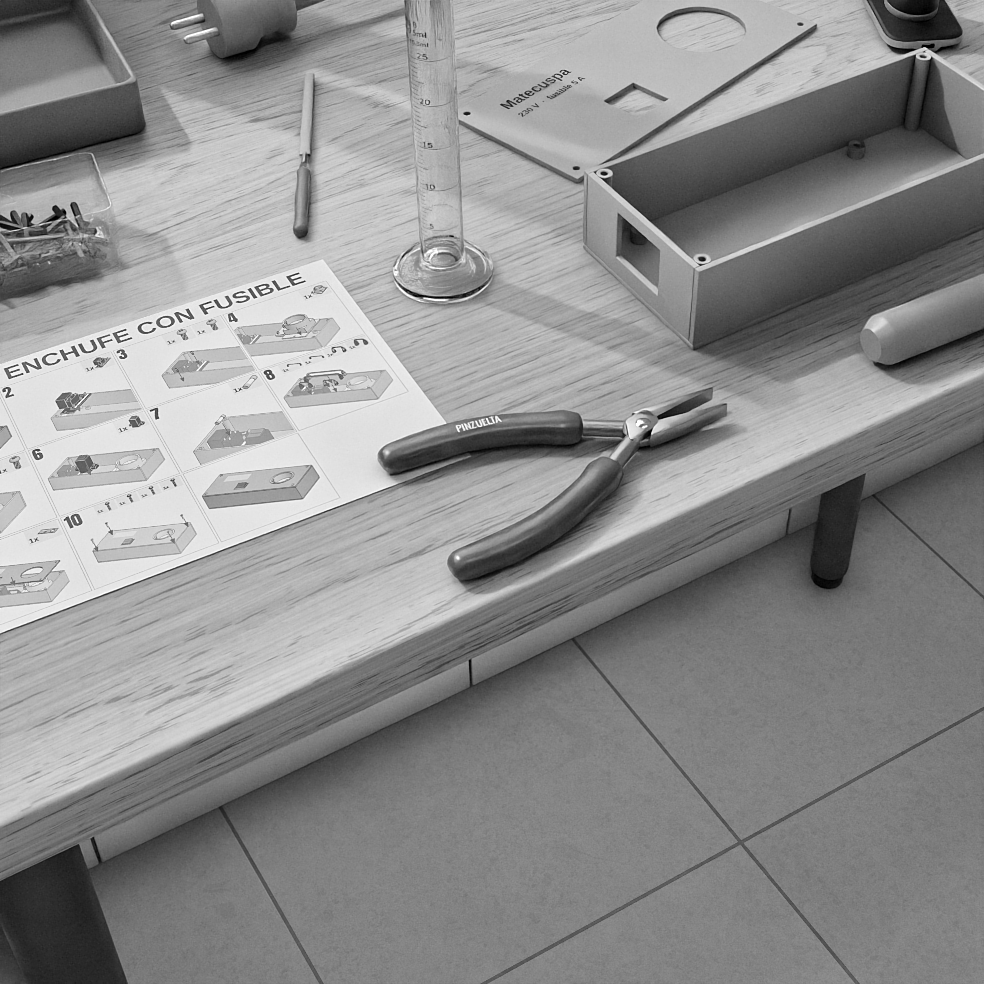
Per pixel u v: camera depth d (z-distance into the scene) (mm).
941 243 758
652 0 918
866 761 1628
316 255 766
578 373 703
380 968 1483
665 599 1782
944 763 1624
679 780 1617
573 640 1745
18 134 812
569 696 1693
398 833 1582
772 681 1701
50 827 562
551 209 787
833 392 691
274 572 627
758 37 887
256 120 847
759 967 1475
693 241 761
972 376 696
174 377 706
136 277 757
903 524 1852
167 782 580
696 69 866
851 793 1602
